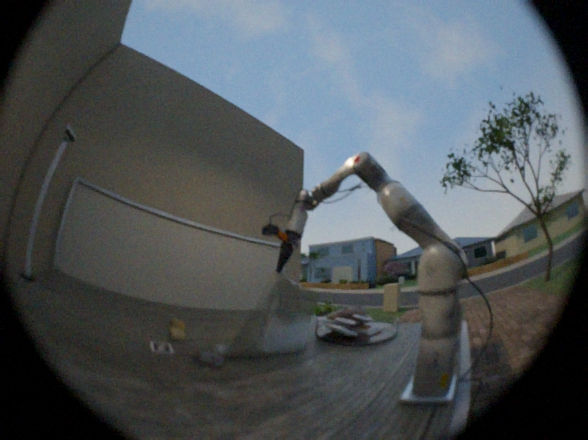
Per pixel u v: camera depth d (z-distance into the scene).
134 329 0.365
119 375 0.125
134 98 1.019
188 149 1.288
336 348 0.524
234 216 1.421
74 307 0.245
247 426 0.121
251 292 1.243
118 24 0.689
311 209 0.818
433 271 0.259
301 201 0.788
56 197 0.510
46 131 0.462
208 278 1.070
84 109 0.706
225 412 0.150
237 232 1.396
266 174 1.790
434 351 0.178
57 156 0.343
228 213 1.391
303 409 0.184
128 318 0.422
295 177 2.082
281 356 0.460
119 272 0.693
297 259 1.747
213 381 0.252
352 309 0.764
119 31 0.772
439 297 0.227
